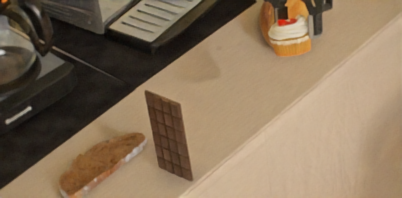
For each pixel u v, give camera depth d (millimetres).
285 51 1639
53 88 1901
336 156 2041
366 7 2065
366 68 2007
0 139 1860
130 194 1720
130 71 1977
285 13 1686
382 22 2020
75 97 1932
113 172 1764
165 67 1979
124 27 2042
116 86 1945
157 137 1712
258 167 1845
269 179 1886
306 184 1992
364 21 2029
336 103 1968
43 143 1839
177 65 1981
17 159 1813
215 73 1949
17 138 1857
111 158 1774
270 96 1880
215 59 1983
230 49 2003
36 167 1796
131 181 1744
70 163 1768
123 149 1789
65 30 2107
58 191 1743
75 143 1835
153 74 1962
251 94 1890
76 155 1810
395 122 2178
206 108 1872
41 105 1896
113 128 1856
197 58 1992
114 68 1990
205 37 2038
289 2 1966
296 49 1636
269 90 1894
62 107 1913
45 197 1735
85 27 2081
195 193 1727
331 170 2046
